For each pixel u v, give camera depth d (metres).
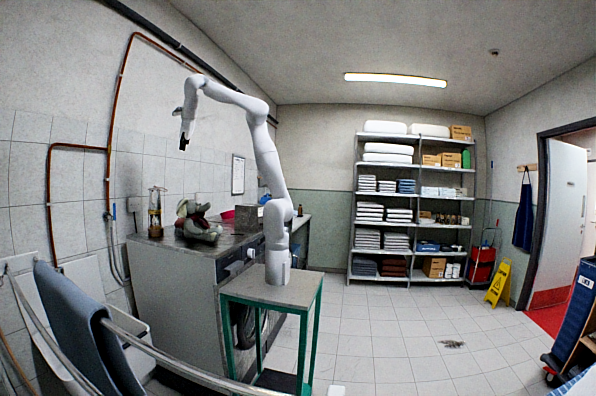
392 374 1.275
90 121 0.773
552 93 1.159
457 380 1.041
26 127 0.437
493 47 1.162
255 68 2.240
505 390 0.741
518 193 1.992
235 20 1.383
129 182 1.068
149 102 1.143
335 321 2.088
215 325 0.888
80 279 0.724
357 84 2.541
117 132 0.946
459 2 0.858
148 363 0.701
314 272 1.004
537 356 0.870
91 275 0.792
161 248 0.929
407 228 3.131
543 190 1.543
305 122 3.409
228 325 0.792
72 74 0.602
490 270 2.472
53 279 0.224
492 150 2.599
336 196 3.369
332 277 3.258
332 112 3.308
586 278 0.557
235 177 2.331
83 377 0.099
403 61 1.835
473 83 1.883
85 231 0.789
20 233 0.440
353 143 3.268
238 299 0.763
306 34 1.597
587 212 1.631
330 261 3.440
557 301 1.404
